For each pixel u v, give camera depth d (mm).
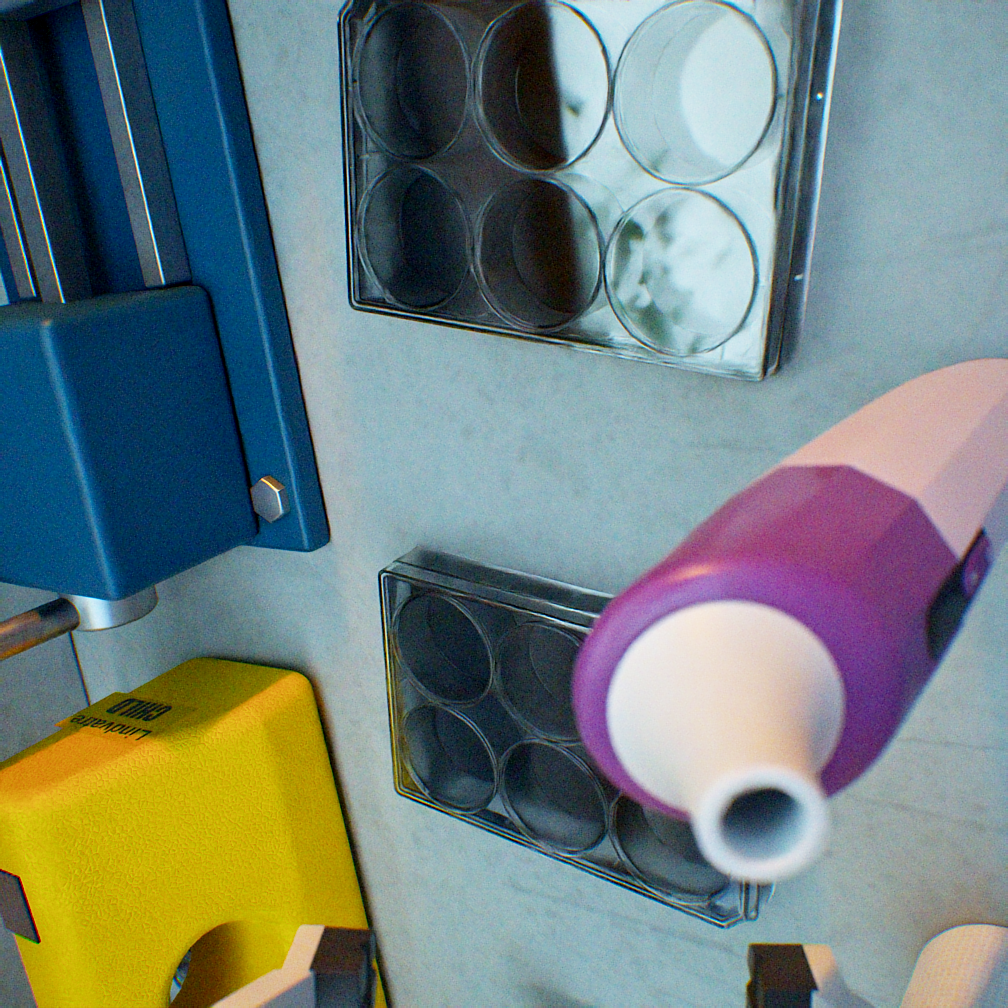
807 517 136
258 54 334
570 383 307
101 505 329
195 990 433
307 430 369
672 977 356
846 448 159
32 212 358
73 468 325
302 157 337
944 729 276
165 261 354
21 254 392
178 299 348
